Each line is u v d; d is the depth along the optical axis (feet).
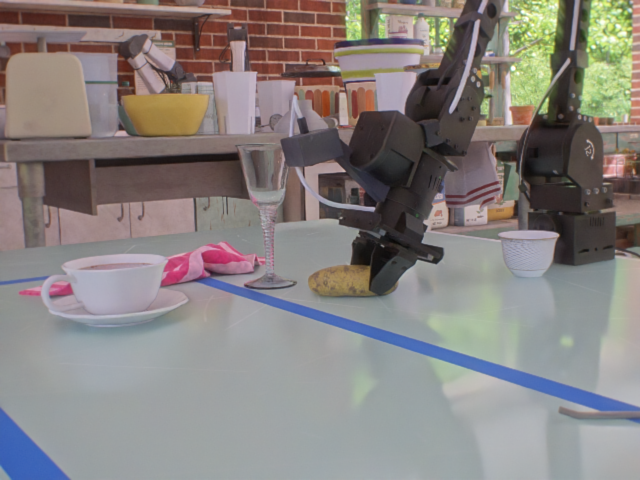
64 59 5.716
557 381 2.088
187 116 6.231
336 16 16.017
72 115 5.776
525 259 3.418
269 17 15.239
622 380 2.083
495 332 2.585
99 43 13.624
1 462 1.666
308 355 2.382
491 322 2.715
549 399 1.956
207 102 6.387
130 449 1.717
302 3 15.586
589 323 2.668
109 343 2.575
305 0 15.615
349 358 2.341
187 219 12.610
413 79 7.276
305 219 13.202
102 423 1.874
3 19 12.788
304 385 2.108
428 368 2.226
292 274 3.685
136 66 12.648
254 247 4.540
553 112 3.706
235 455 1.671
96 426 1.856
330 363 2.296
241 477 1.565
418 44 8.373
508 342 2.465
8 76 5.609
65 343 2.590
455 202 9.353
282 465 1.616
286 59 15.515
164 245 4.710
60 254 4.470
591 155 3.685
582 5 3.628
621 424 1.785
